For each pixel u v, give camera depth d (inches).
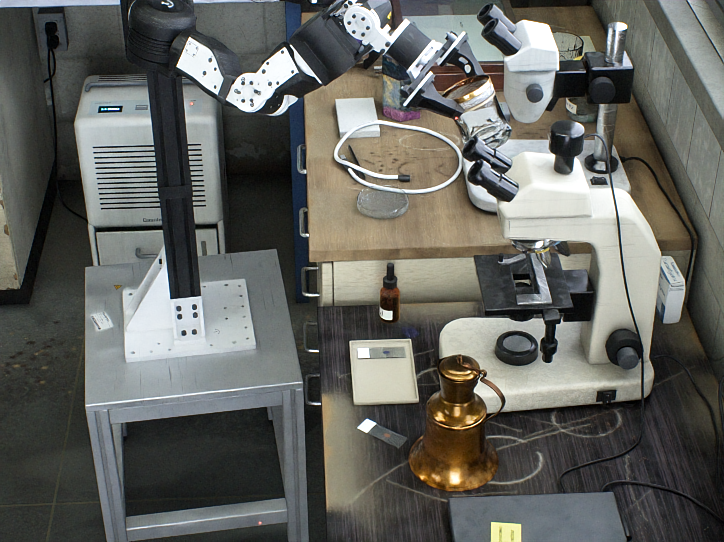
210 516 106.21
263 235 148.16
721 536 72.17
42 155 147.51
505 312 76.51
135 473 117.91
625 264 76.55
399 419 79.79
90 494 115.84
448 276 89.05
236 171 158.12
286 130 155.27
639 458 77.07
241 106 79.79
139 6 82.51
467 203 91.76
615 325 79.11
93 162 128.07
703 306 89.02
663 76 96.18
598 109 90.85
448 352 81.79
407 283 89.20
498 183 72.58
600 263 76.51
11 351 131.72
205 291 107.77
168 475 117.70
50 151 152.26
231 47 148.82
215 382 99.25
